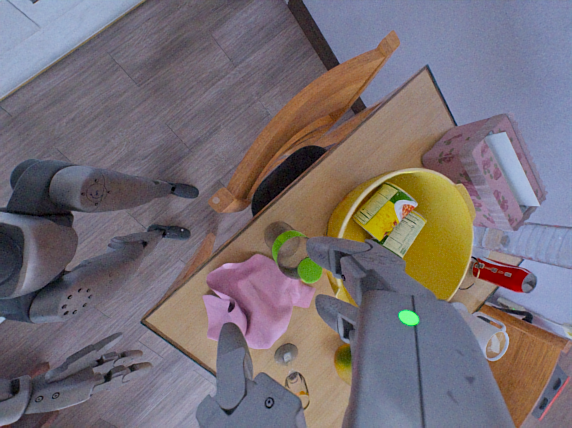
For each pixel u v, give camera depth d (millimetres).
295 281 402
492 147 419
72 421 1048
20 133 856
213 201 285
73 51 864
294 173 700
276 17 1039
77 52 868
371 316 69
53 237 331
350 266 111
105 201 410
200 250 727
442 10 623
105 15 843
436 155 454
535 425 2149
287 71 1086
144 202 549
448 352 53
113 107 921
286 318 381
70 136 897
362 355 60
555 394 1256
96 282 437
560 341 563
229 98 1033
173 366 1139
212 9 967
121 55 905
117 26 889
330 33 969
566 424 2301
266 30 1036
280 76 1081
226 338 109
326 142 948
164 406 1155
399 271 93
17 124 851
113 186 420
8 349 943
